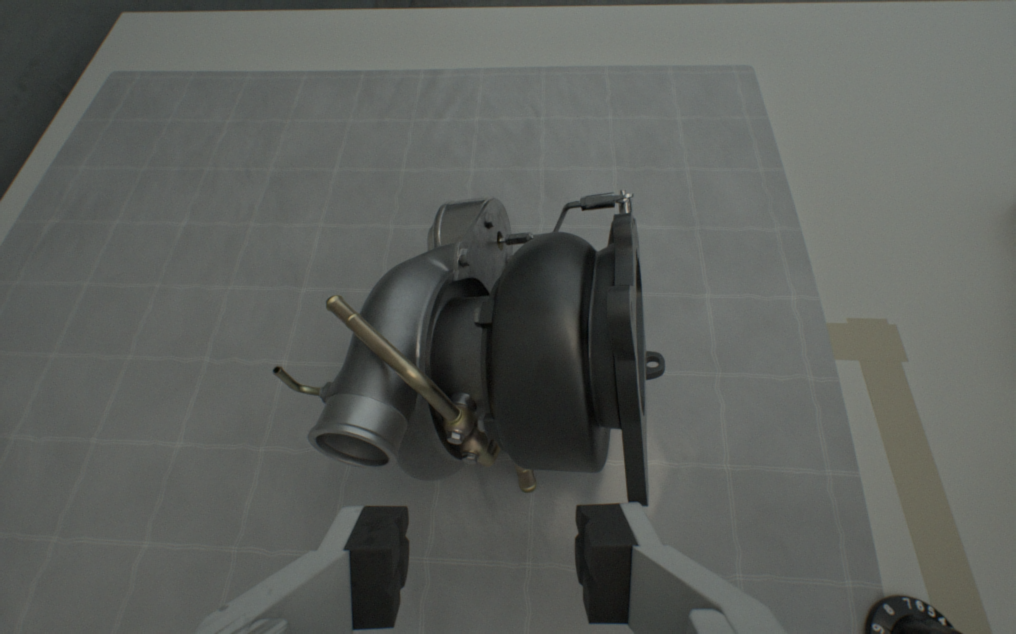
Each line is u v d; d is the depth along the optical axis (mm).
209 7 833
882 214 439
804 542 324
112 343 413
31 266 454
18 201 492
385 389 227
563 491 345
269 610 74
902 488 336
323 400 242
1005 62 518
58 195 492
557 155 486
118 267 449
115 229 469
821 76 521
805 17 566
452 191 472
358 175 486
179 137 522
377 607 91
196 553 337
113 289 438
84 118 542
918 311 395
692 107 508
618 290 202
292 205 473
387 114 523
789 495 337
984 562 315
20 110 546
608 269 255
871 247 424
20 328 424
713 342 390
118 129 531
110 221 474
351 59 568
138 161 508
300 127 520
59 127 538
